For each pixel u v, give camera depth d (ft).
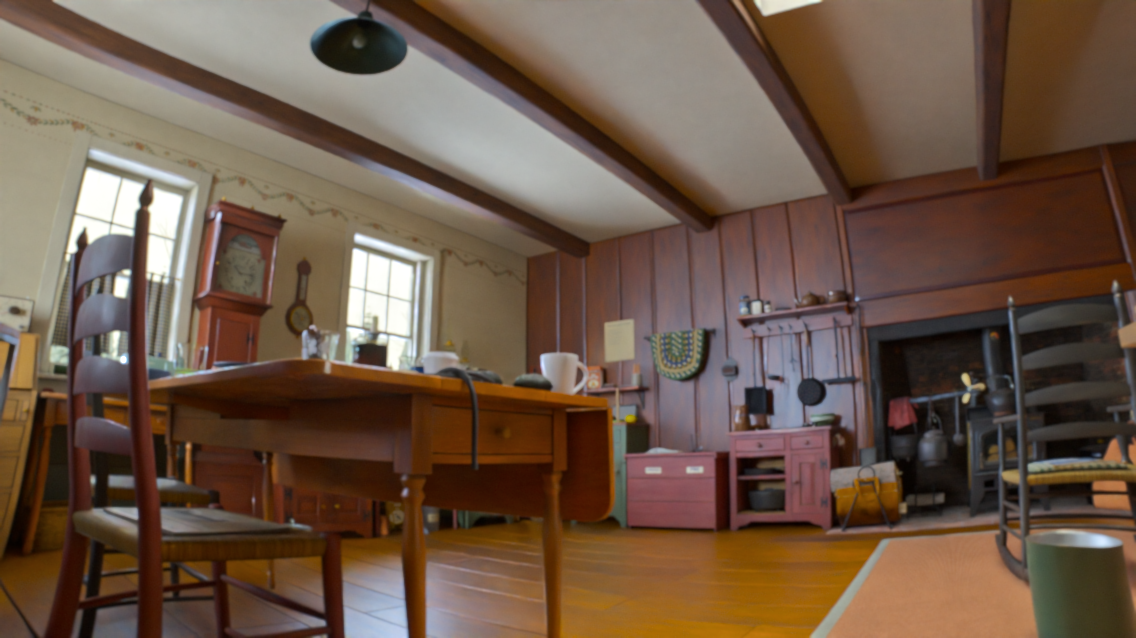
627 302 18.543
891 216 14.379
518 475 5.252
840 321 14.680
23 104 8.480
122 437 2.501
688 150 13.515
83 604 2.877
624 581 8.895
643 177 14.079
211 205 11.772
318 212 14.281
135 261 2.526
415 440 3.632
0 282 7.997
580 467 4.911
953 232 13.347
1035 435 5.934
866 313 14.387
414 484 3.604
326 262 14.350
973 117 10.940
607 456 4.786
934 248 13.600
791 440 13.813
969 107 10.589
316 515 11.510
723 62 10.130
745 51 9.072
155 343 10.535
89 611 3.997
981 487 11.405
